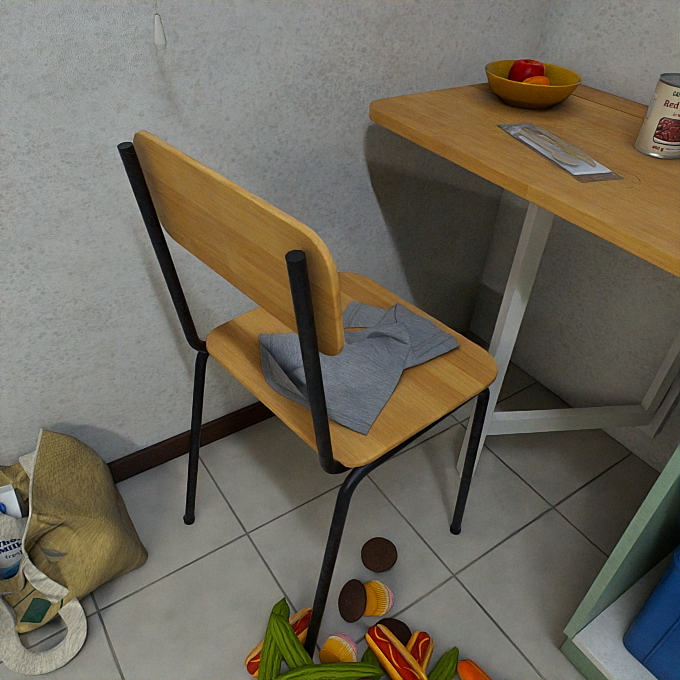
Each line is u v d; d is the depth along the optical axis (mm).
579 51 1232
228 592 1105
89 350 1076
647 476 1386
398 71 1130
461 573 1163
